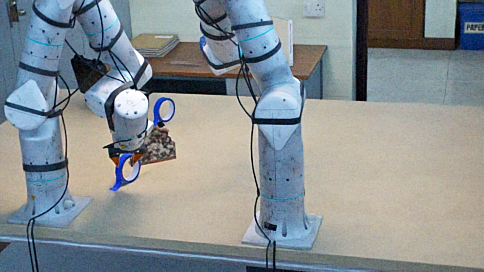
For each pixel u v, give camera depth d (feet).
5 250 11.414
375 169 9.240
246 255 7.799
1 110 14.126
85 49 13.262
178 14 14.268
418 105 11.096
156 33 14.510
